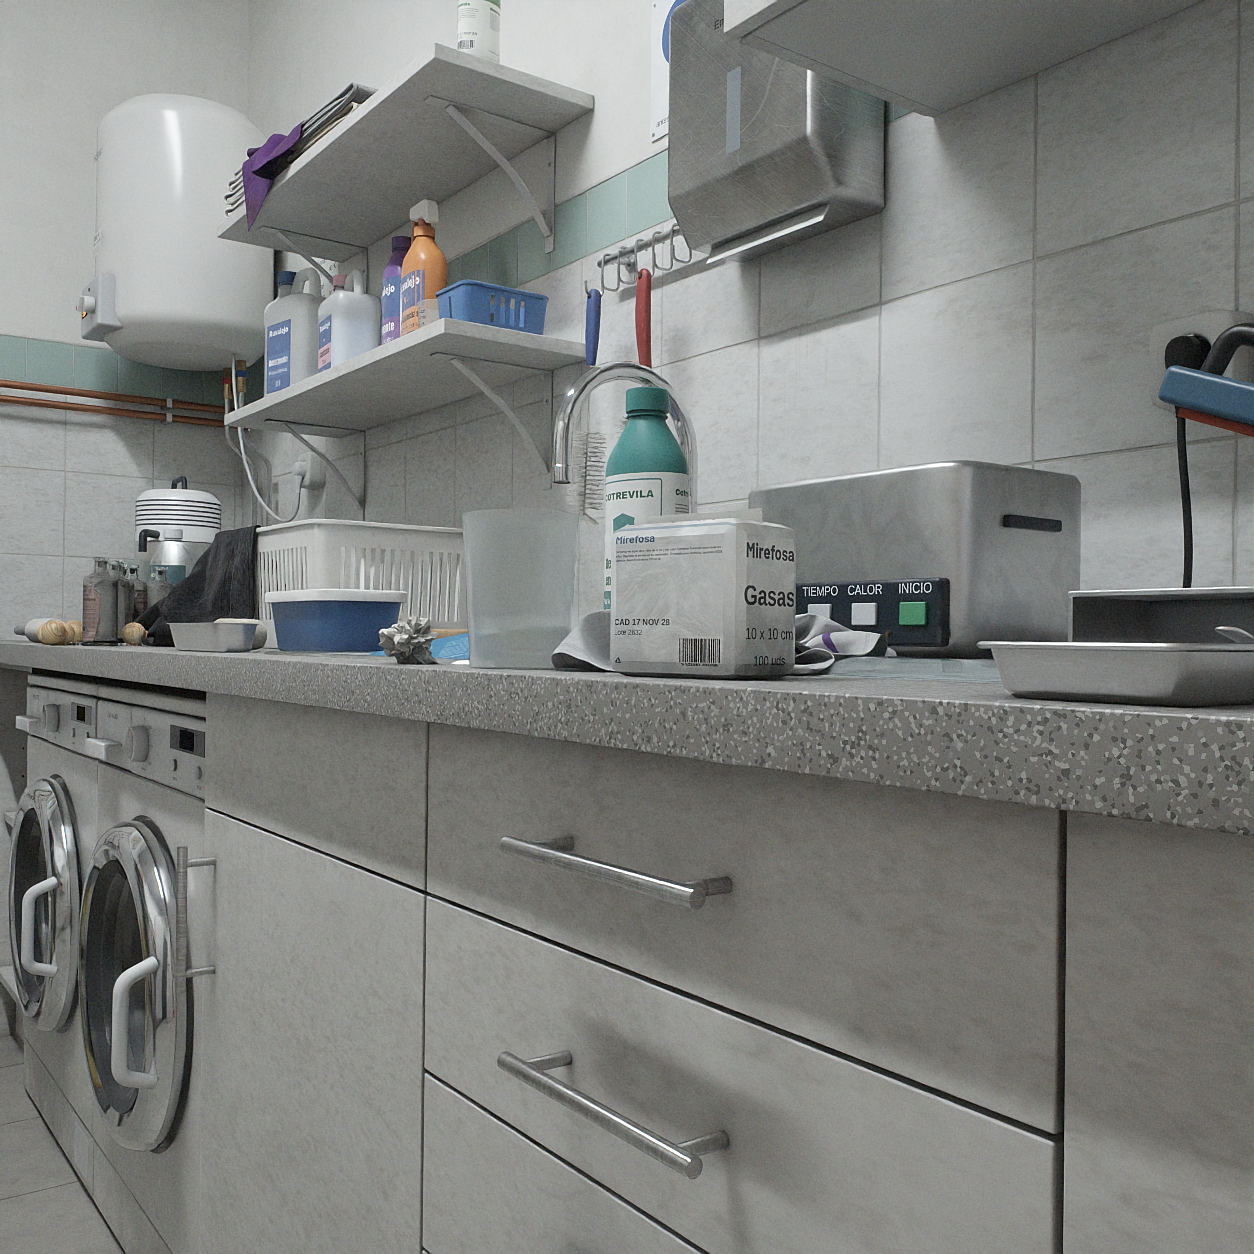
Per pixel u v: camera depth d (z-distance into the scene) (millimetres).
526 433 1892
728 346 1576
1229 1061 450
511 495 2018
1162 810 431
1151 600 876
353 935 1096
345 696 1018
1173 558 1080
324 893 1152
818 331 1442
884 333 1358
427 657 1035
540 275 1953
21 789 2774
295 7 2858
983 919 540
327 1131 1138
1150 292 1101
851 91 1319
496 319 1773
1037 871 518
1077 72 1165
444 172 2089
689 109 1455
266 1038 1273
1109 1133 489
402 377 1978
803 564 1053
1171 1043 469
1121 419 1122
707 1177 692
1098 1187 493
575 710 736
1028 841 522
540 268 1953
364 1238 1068
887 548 976
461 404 2163
